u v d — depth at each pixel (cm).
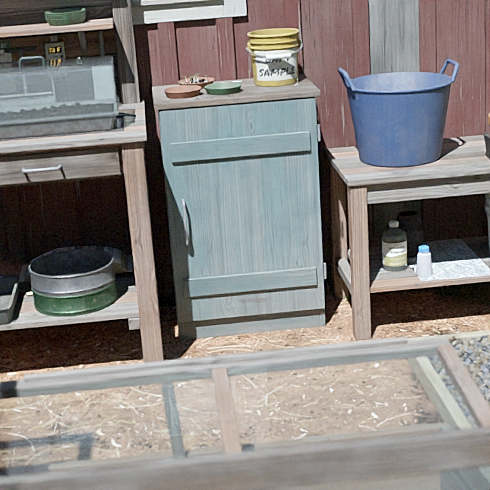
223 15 419.6
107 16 409.6
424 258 408.8
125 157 363.8
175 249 406.7
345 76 395.6
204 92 405.0
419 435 192.5
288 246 410.4
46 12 399.9
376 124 395.4
